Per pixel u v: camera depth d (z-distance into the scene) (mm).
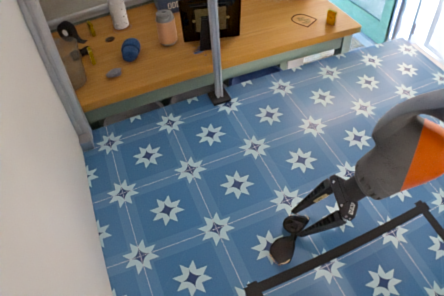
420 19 2192
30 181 491
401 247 785
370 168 680
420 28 2222
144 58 1208
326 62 1256
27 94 613
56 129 777
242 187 931
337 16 1329
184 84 1206
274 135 1042
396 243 793
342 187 748
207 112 1121
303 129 1050
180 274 785
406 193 880
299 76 1211
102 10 1434
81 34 1359
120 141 1063
